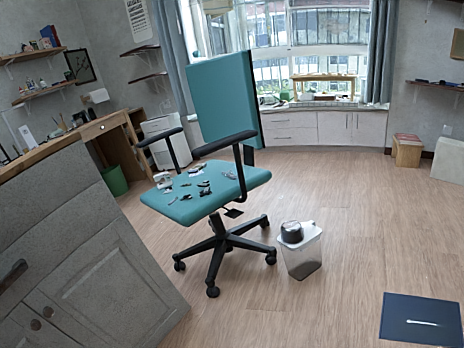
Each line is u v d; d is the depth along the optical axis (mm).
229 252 1190
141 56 1216
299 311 974
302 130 1968
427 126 1889
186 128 1865
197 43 1486
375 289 1058
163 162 1913
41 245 364
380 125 1913
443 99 1672
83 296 512
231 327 913
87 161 399
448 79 1526
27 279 349
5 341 310
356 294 1038
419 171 1910
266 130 1955
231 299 1000
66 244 428
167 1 845
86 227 467
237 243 1076
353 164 1941
